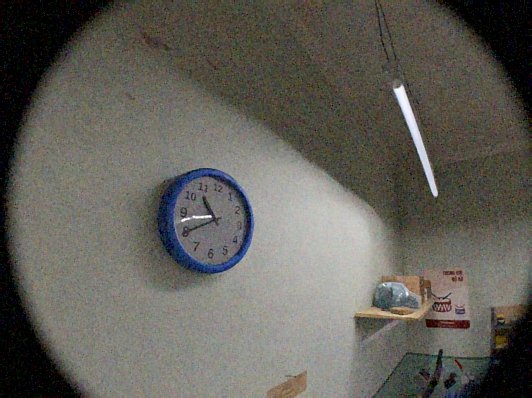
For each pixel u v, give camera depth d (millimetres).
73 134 380
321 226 1069
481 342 1818
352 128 1647
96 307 376
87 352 349
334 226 1179
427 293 1942
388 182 2344
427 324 2151
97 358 359
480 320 1877
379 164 2141
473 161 2203
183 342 493
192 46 619
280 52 1002
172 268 502
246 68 797
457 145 2131
